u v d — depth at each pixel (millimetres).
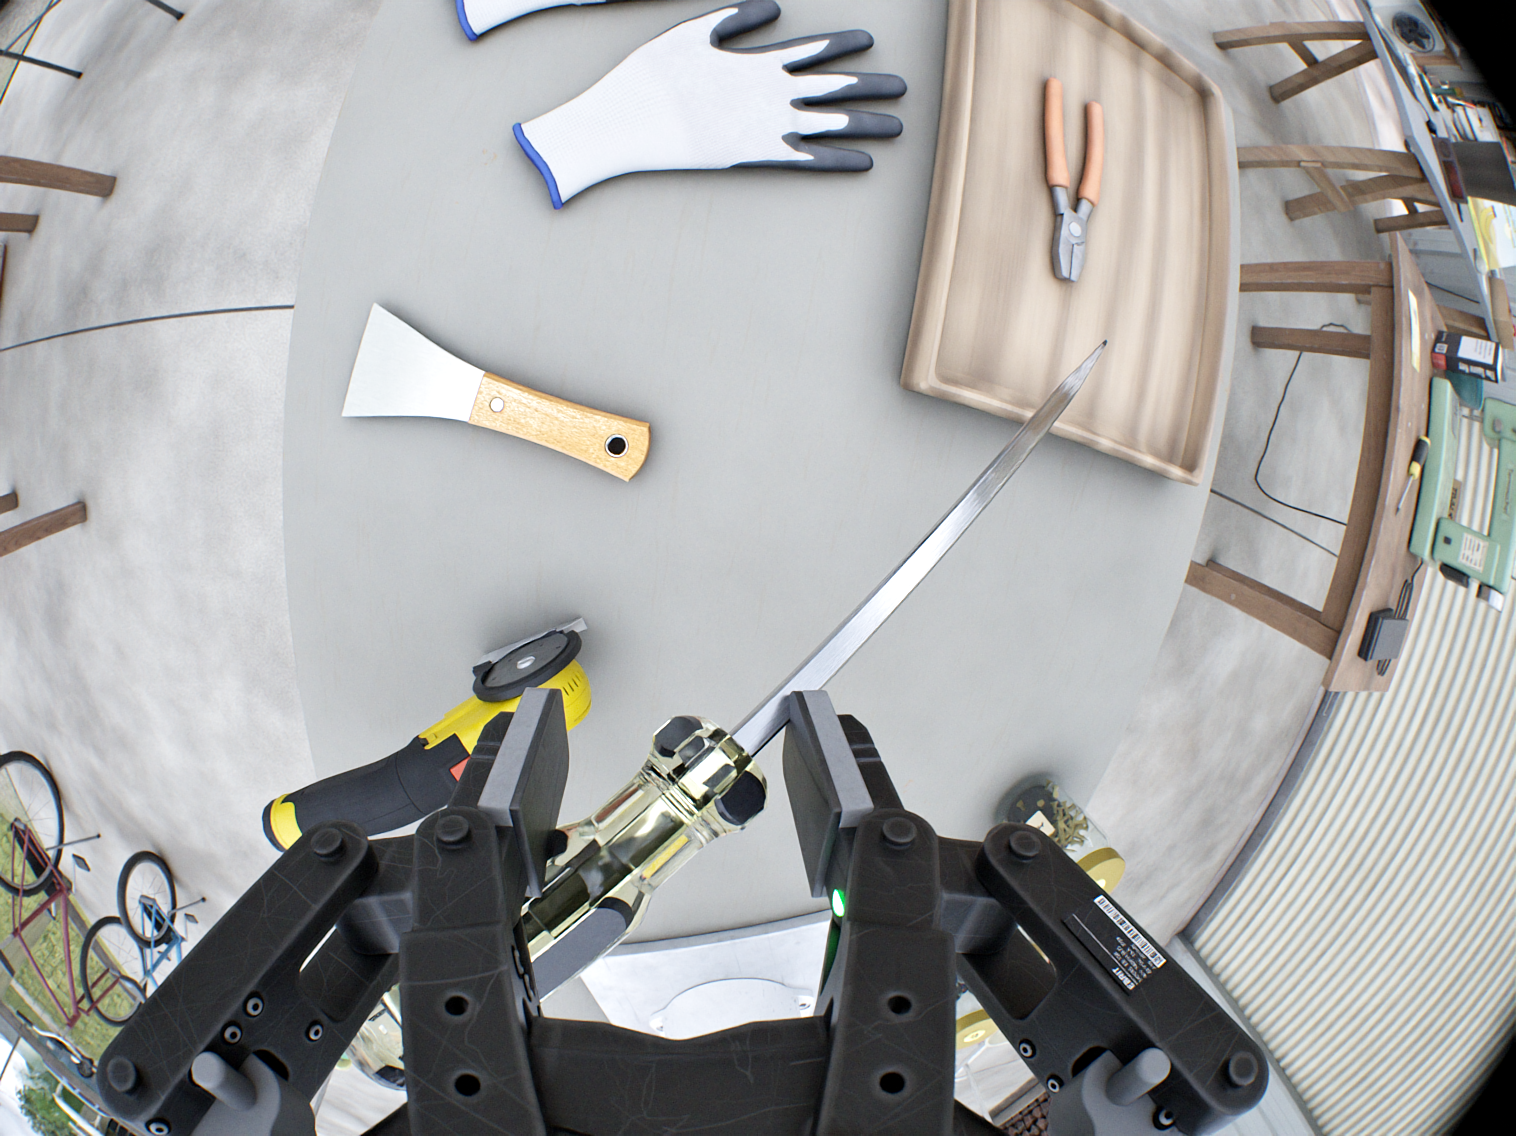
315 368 303
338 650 368
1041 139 283
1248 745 1637
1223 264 288
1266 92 762
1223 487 1229
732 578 377
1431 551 468
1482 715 653
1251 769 1705
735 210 300
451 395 313
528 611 372
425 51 235
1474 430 720
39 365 759
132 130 597
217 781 1250
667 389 334
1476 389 342
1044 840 70
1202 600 1346
